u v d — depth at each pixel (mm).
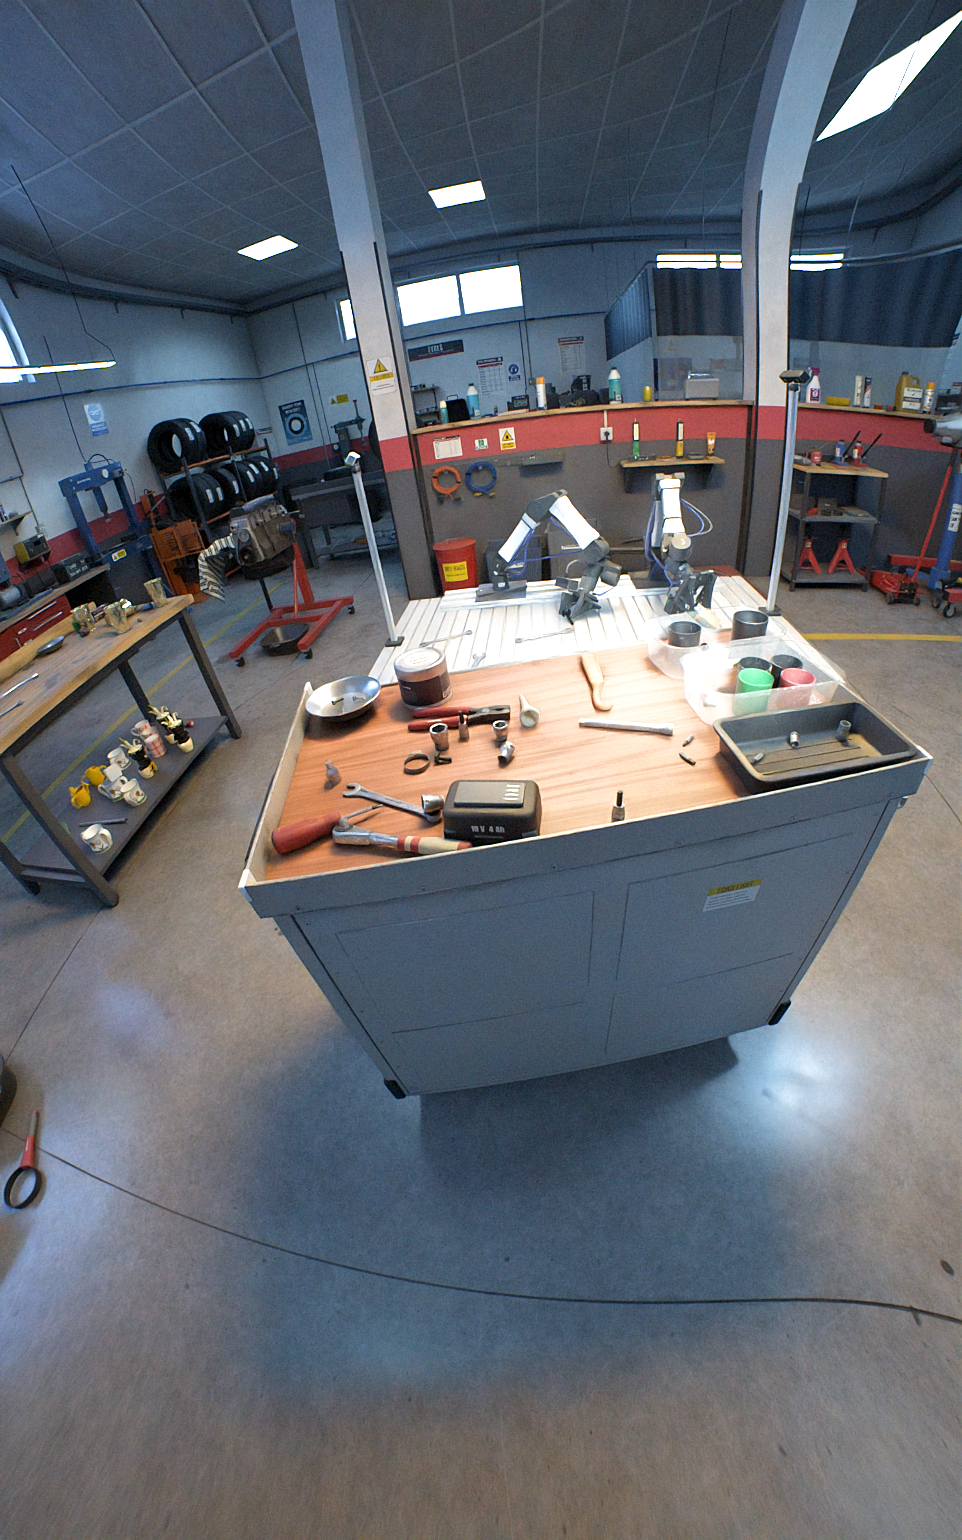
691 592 1363
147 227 3251
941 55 3173
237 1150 1138
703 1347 690
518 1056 1001
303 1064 1322
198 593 5897
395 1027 873
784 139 1967
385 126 2742
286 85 2315
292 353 7026
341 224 2514
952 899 1340
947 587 2928
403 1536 585
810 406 2885
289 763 830
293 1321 808
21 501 3583
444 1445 637
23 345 3224
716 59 2675
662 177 3866
